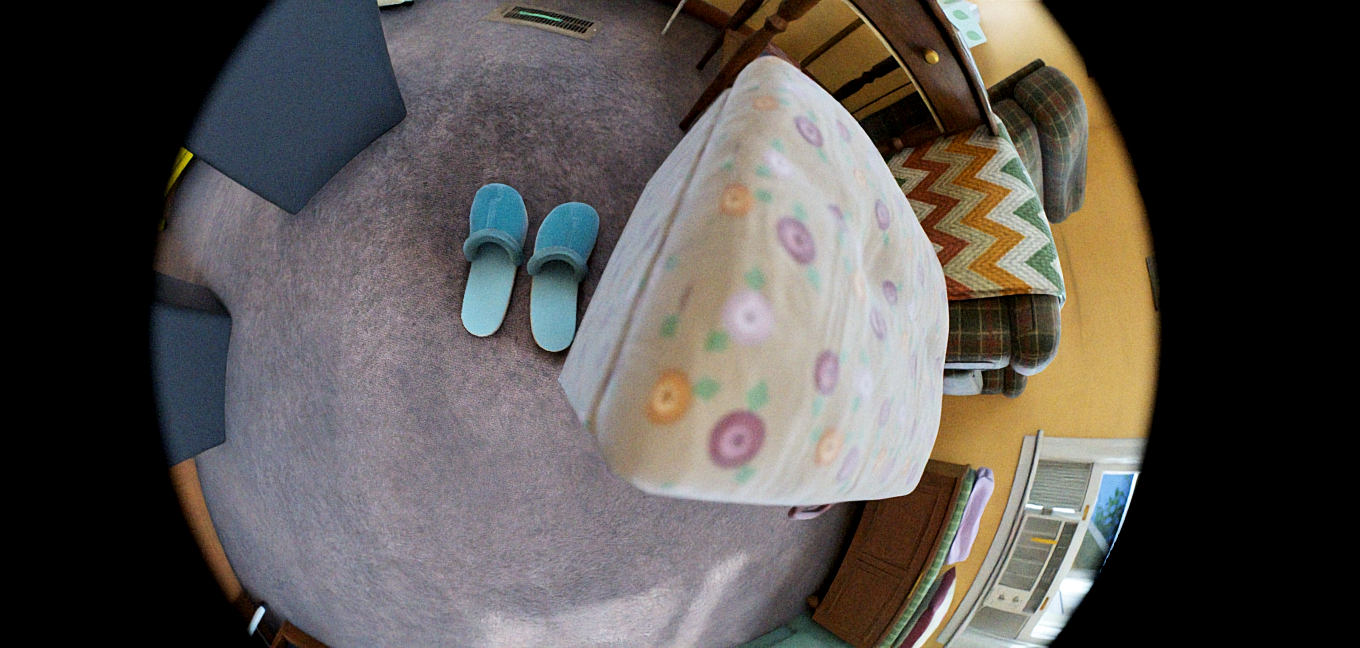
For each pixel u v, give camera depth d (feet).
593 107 1.614
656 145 1.788
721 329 0.358
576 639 1.306
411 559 0.969
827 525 2.440
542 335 1.396
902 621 1.097
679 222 0.478
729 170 0.432
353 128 0.758
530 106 1.439
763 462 0.361
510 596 1.196
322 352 0.892
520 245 1.330
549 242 1.309
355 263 1.010
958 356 1.046
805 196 0.431
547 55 1.473
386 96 0.791
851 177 0.505
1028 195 0.499
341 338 0.962
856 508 2.727
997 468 1.508
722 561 1.840
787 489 0.397
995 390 1.626
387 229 1.098
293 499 0.590
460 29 1.145
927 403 0.661
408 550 0.976
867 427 0.459
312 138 0.525
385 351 1.091
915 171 1.274
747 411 0.354
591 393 0.584
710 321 0.362
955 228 1.018
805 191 0.442
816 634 1.887
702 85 2.026
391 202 1.100
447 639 0.887
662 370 0.361
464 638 0.955
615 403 0.391
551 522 1.384
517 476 1.341
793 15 0.731
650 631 1.546
